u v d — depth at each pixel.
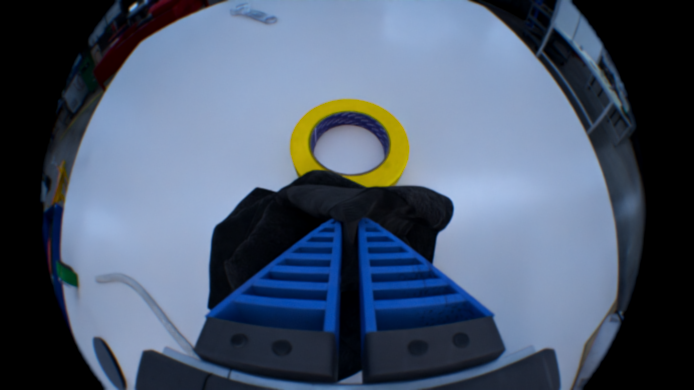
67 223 0.211
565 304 0.190
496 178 0.255
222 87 0.305
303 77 0.308
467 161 0.262
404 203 0.121
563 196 0.249
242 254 0.171
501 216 0.237
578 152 0.286
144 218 0.228
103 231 0.216
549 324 0.184
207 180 0.247
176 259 0.213
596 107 1.870
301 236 0.194
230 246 0.202
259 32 0.368
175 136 0.273
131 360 0.152
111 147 0.273
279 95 0.294
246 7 0.412
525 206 0.242
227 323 0.053
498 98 0.311
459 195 0.245
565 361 0.151
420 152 0.264
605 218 0.236
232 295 0.063
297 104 0.288
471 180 0.252
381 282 0.070
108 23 2.179
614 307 0.149
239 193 0.242
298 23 0.377
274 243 0.181
